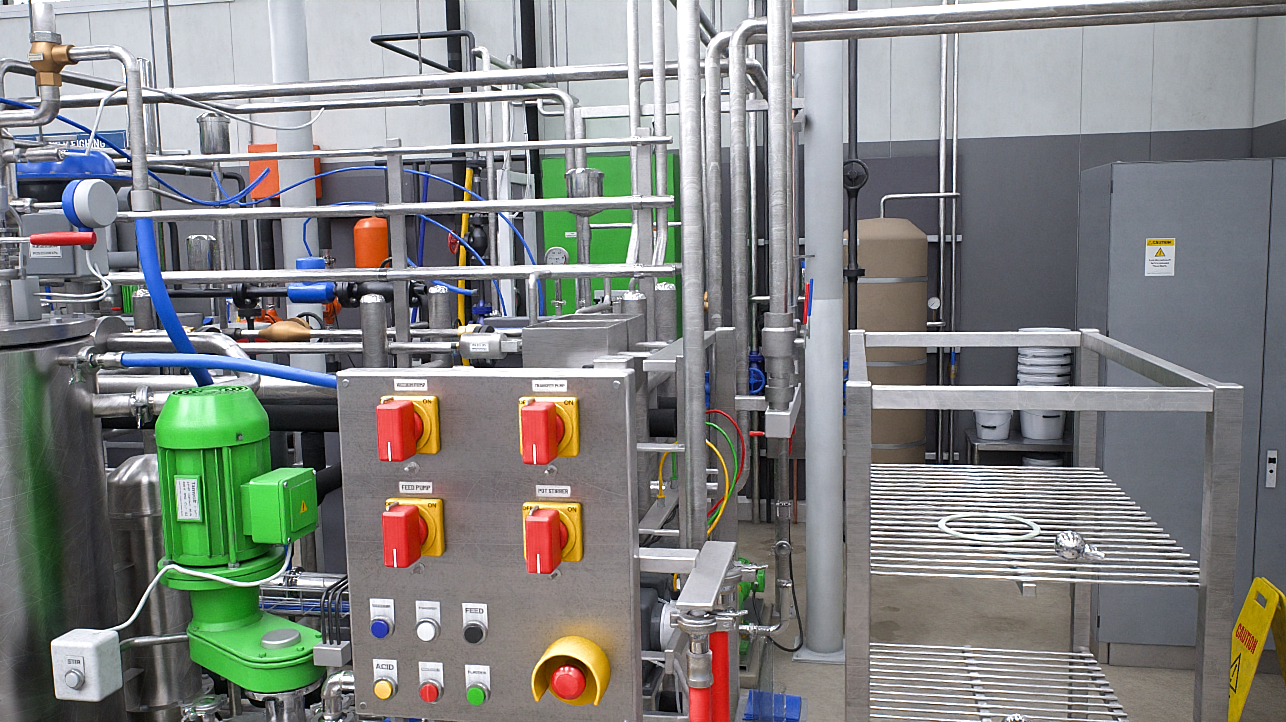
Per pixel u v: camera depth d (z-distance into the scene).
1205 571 1.198
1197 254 4.185
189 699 2.138
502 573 1.213
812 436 4.504
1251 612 3.655
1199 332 4.218
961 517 1.539
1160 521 4.334
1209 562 1.190
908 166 6.434
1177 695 4.151
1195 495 4.295
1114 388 1.197
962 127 6.375
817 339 4.439
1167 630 4.381
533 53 6.689
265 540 1.694
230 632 1.723
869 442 1.247
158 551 2.082
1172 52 6.103
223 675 1.679
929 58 6.363
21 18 7.504
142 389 1.807
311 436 2.657
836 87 4.317
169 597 2.103
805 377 4.527
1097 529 1.479
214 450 1.674
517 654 1.222
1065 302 6.382
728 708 1.307
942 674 1.818
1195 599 4.344
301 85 3.092
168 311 1.787
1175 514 4.319
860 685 1.284
